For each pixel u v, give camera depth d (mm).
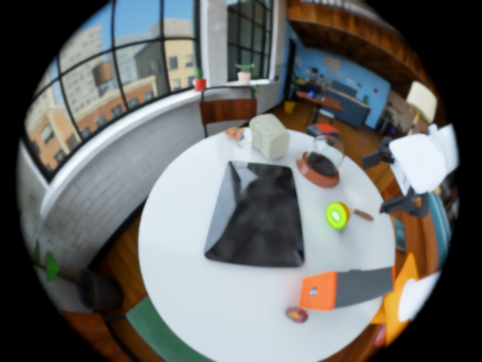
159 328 199
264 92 2079
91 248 527
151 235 206
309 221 232
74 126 298
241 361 62
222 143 409
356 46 987
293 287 153
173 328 98
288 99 3758
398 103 2027
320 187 291
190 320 114
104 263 607
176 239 206
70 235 340
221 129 1580
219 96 1243
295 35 1754
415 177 58
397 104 2109
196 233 217
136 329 161
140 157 817
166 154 1038
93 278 313
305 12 760
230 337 98
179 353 136
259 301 142
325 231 215
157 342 149
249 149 387
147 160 894
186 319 114
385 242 166
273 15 947
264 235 209
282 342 85
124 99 545
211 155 366
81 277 279
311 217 238
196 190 282
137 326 174
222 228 218
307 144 426
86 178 457
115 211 738
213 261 186
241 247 196
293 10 835
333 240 200
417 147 57
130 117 564
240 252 190
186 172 319
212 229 216
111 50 228
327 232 213
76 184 392
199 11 406
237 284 161
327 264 170
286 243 198
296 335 91
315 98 1290
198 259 186
